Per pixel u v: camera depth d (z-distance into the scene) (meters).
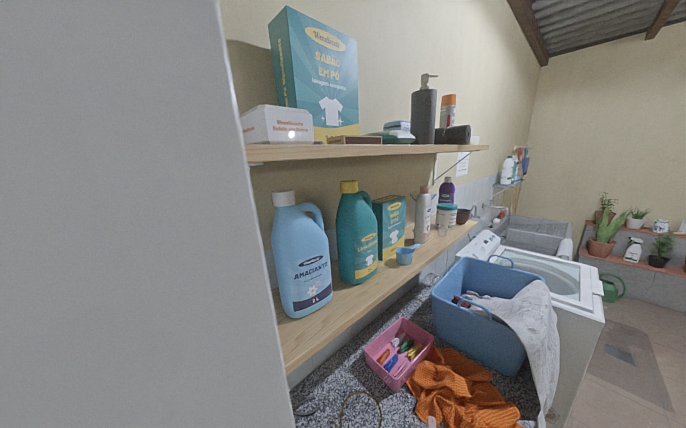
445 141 0.751
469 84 1.268
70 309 0.056
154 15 0.057
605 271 2.357
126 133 0.058
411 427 0.594
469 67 1.226
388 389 0.692
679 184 2.149
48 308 0.054
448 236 0.898
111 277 0.061
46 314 0.054
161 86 0.061
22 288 0.051
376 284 0.590
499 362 0.712
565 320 0.966
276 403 0.111
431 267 1.367
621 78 2.256
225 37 0.421
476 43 1.233
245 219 0.084
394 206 0.715
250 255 0.088
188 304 0.075
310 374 0.752
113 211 0.059
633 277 2.220
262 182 0.523
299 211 0.436
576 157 2.622
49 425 0.058
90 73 0.052
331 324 0.457
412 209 1.060
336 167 0.676
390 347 0.839
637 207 2.372
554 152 2.753
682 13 1.867
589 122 2.484
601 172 2.504
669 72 2.051
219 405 0.090
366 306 0.508
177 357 0.076
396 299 1.114
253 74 0.467
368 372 0.749
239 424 0.098
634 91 2.216
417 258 0.724
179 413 0.080
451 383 0.633
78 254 0.056
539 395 0.597
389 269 0.664
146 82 0.059
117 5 0.053
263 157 0.279
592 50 2.351
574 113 2.552
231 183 0.078
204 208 0.073
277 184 0.550
